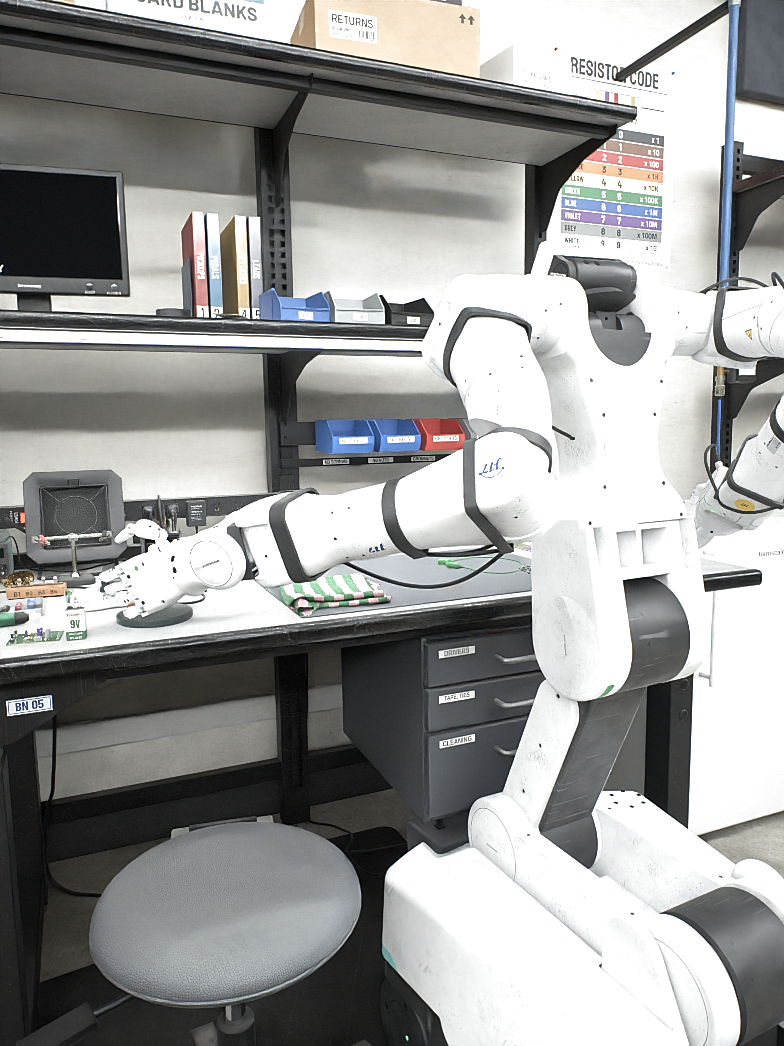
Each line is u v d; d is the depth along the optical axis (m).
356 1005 1.411
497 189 2.174
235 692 2.038
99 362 1.817
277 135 1.747
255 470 1.992
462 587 1.378
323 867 1.006
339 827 2.027
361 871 1.834
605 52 2.261
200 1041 1.215
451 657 1.307
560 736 1.106
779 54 2.448
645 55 2.161
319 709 2.114
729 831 1.990
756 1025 0.874
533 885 1.134
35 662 1.002
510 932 1.041
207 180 1.866
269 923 0.893
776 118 2.544
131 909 0.925
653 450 1.046
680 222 2.438
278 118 1.712
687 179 2.430
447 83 1.556
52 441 1.797
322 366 2.031
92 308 1.798
